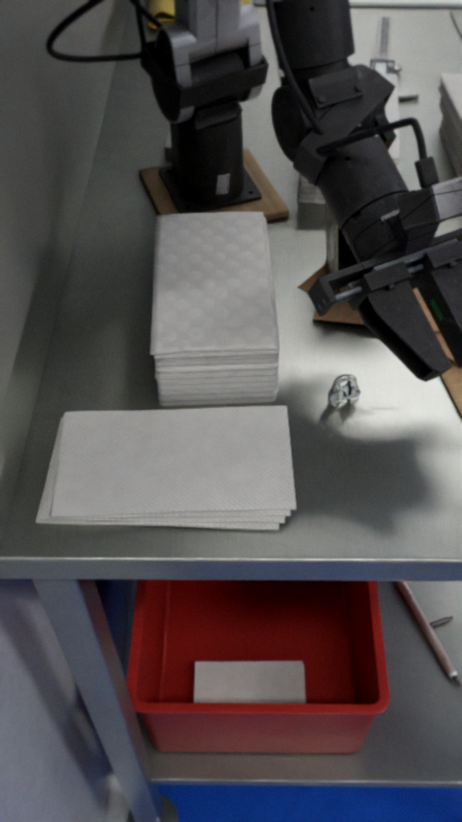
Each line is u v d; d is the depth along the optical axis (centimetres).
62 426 63.9
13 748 74.4
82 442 62.5
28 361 64.4
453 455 62.4
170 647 118.4
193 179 80.9
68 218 78.4
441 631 119.9
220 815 124.0
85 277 77.3
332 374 68.3
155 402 66.6
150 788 106.1
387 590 124.5
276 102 61.1
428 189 49.9
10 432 59.6
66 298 75.4
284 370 68.7
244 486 59.5
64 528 58.6
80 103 81.1
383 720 111.4
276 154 91.1
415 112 96.7
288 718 97.1
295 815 123.8
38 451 63.4
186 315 64.2
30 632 80.1
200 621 121.0
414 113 96.5
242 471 60.4
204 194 81.8
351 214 58.2
